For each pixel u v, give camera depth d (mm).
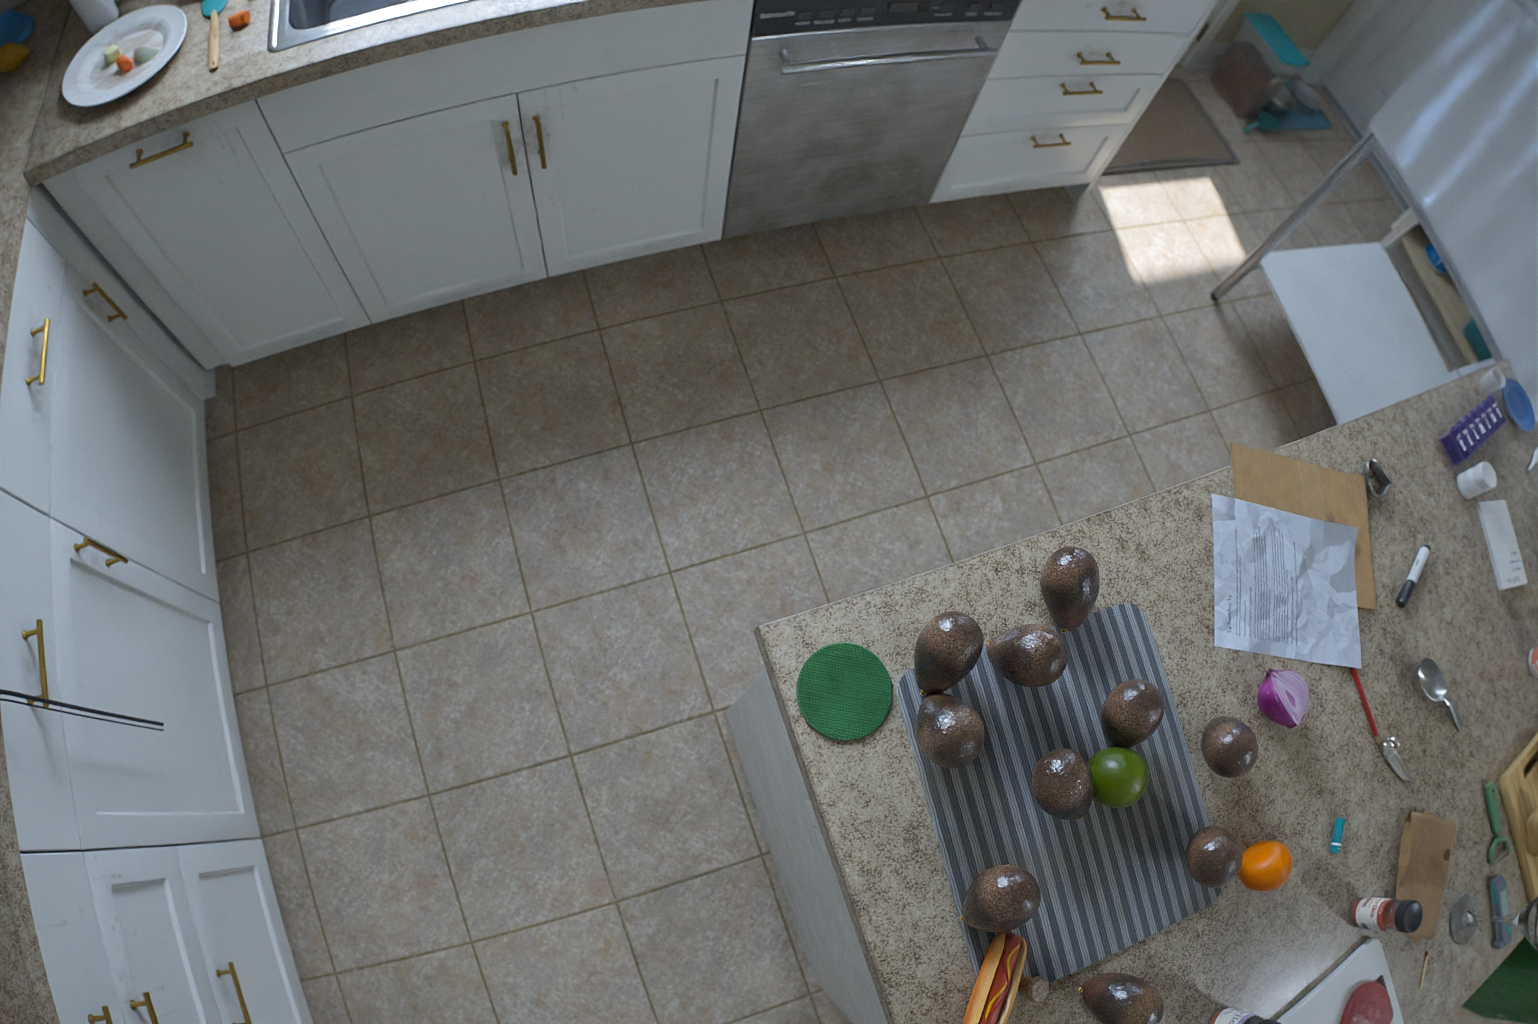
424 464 1843
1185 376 2227
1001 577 953
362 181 1406
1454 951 851
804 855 1209
